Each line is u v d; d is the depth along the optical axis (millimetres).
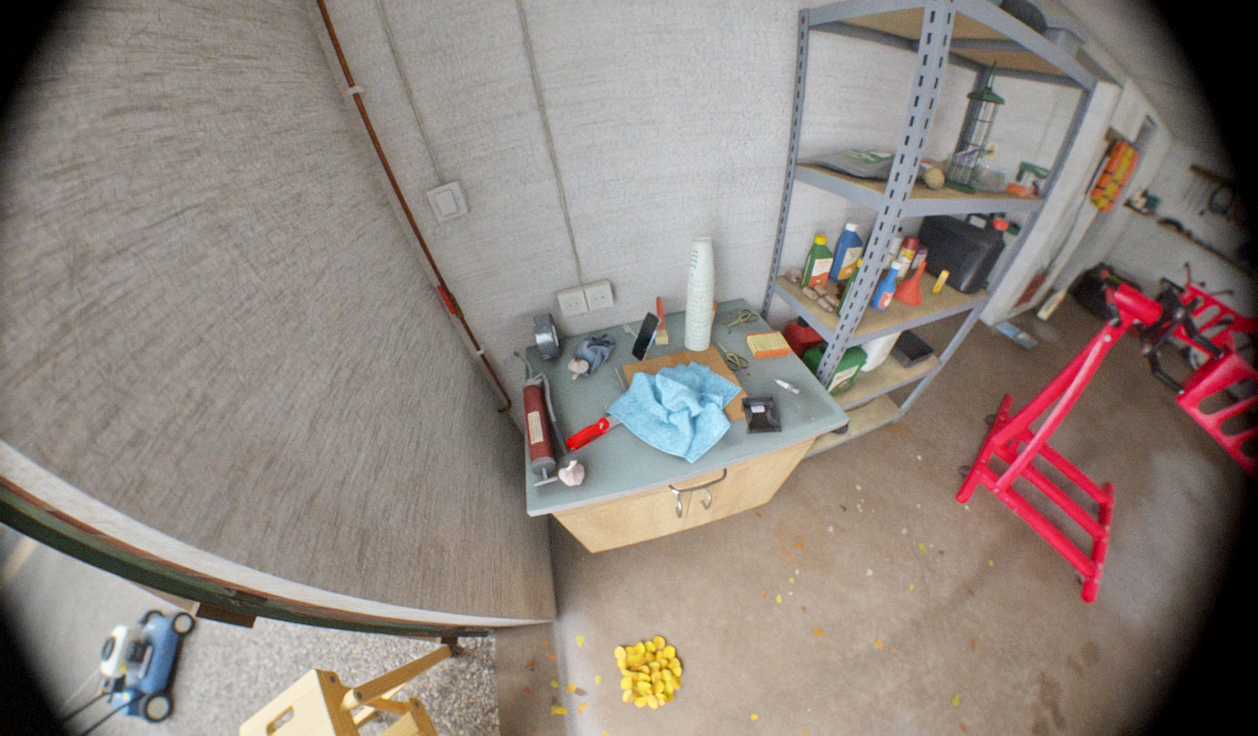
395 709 609
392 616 512
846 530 1123
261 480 248
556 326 1033
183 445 171
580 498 643
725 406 755
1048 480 827
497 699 853
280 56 282
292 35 295
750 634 930
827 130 699
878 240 554
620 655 947
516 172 680
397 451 528
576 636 1022
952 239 804
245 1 187
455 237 757
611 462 698
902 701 600
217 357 224
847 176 621
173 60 126
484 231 766
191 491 167
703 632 970
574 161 690
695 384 769
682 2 463
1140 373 977
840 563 1033
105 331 110
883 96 624
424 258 774
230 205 243
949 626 712
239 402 243
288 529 263
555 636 1028
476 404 978
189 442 177
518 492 1140
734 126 678
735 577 1100
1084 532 658
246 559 199
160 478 141
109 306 114
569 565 1244
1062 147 400
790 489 1325
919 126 366
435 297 840
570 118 617
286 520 264
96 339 102
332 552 313
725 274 1012
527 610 852
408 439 573
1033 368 1397
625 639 995
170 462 154
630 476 665
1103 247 1456
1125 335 1259
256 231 285
